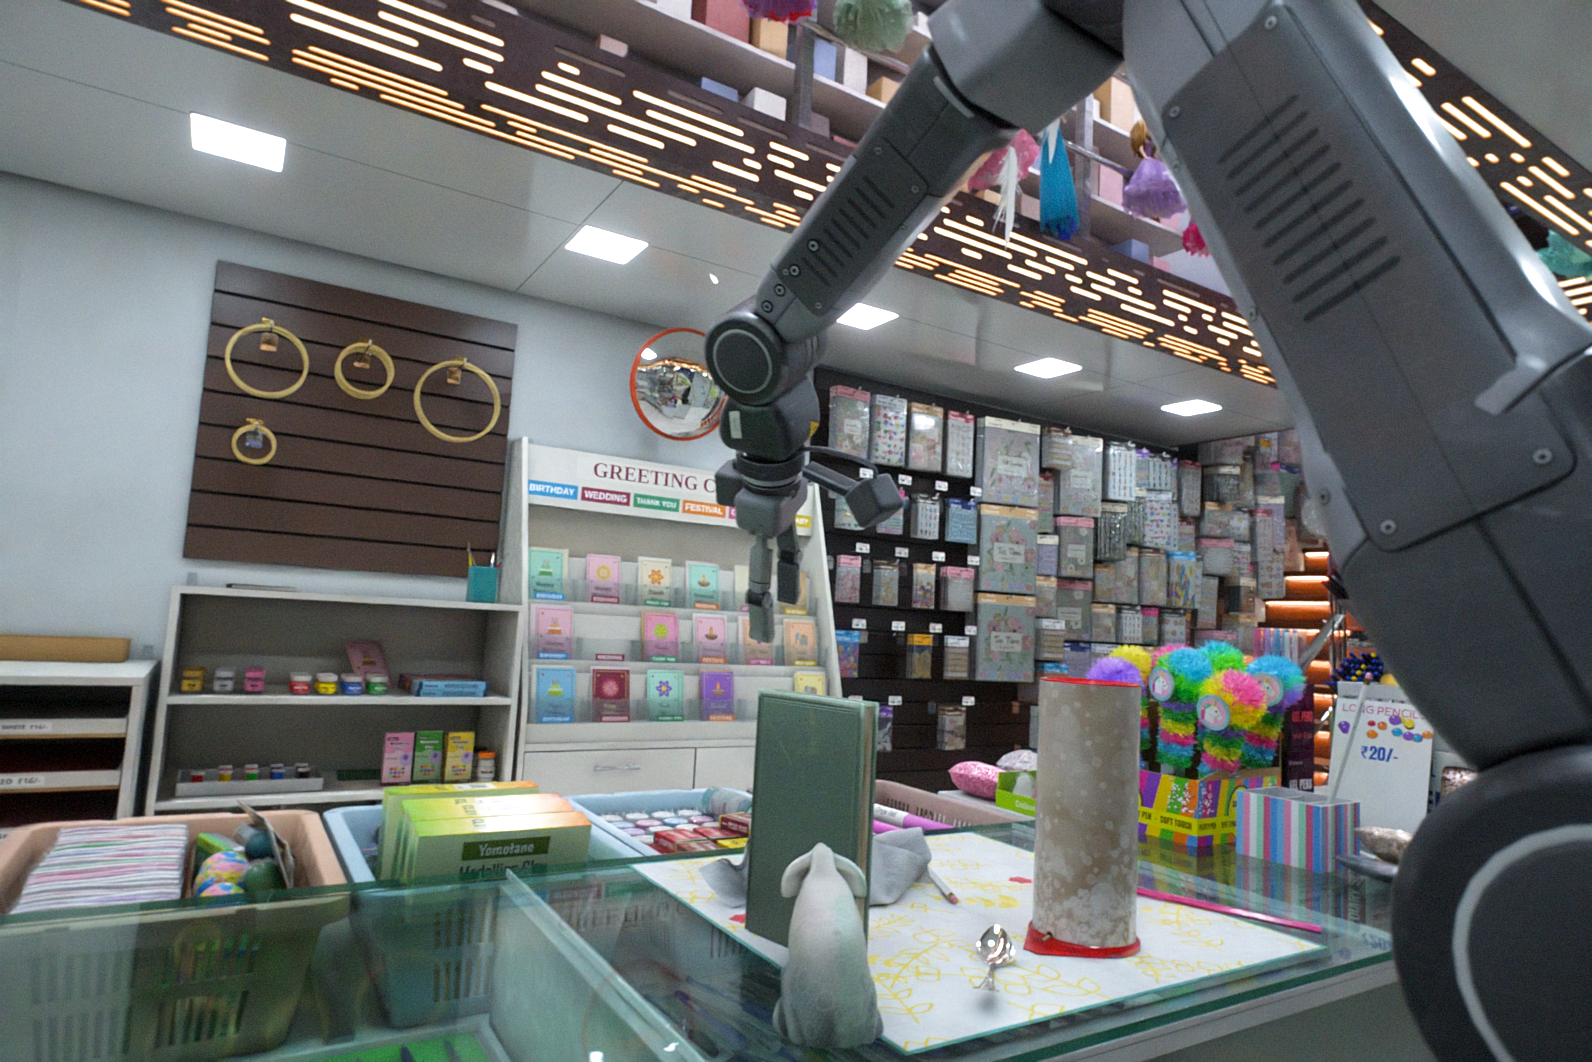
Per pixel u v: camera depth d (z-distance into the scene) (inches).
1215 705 49.22
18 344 96.82
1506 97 69.69
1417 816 49.07
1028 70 14.89
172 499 103.30
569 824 39.77
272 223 106.67
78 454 99.03
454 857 37.29
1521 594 8.11
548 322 127.41
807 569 142.67
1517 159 78.20
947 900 36.22
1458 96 69.65
